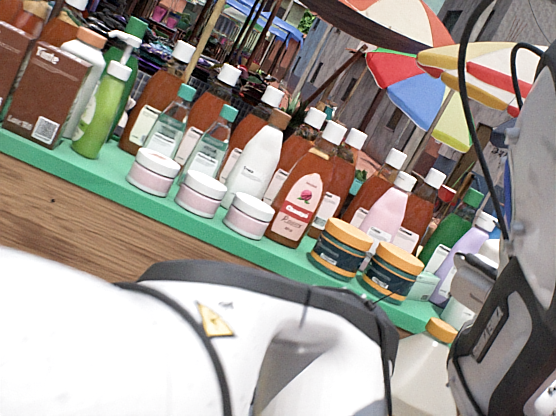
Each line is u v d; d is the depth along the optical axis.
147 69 5.442
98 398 0.225
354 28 6.571
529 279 0.196
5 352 0.201
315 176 1.103
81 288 0.247
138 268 1.040
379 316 0.490
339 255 1.084
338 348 0.468
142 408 0.242
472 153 14.752
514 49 0.552
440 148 15.752
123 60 1.038
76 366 0.220
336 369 0.469
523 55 4.453
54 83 0.971
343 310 0.466
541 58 0.198
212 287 0.339
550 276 0.179
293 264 1.066
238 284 0.351
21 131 0.984
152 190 1.029
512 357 0.436
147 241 1.030
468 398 0.518
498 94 5.705
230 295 0.341
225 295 0.339
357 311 0.478
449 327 1.027
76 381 0.219
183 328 0.294
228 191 1.166
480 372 0.495
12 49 0.953
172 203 1.046
